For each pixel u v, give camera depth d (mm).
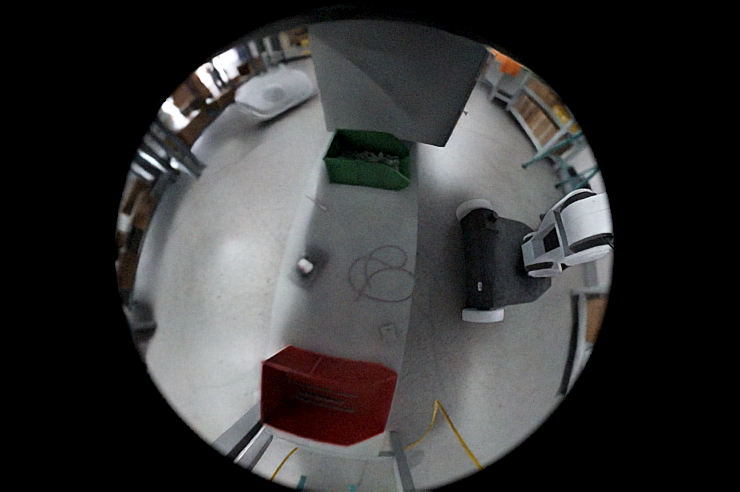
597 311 419
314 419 357
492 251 588
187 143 834
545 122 831
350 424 364
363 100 492
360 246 599
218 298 696
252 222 819
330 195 657
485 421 501
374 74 378
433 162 951
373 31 222
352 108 534
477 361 626
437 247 790
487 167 974
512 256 605
